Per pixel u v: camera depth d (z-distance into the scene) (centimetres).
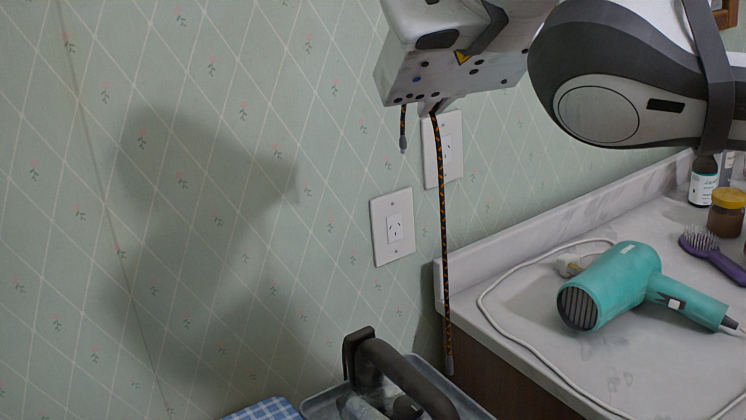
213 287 89.7
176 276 86.0
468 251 108.4
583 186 126.3
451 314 107.1
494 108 106.7
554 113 39.5
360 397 84.9
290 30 83.2
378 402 83.8
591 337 96.3
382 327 109.5
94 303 80.8
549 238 118.7
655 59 34.2
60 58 69.0
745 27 142.9
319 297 100.2
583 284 92.4
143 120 76.8
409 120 98.2
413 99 59.4
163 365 89.3
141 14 72.4
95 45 70.7
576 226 122.0
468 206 110.8
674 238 119.3
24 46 66.4
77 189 75.0
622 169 131.8
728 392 82.0
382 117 95.4
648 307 101.3
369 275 104.1
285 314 97.8
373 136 95.7
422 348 116.6
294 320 99.1
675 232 121.2
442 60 54.2
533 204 119.8
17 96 67.7
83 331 81.1
